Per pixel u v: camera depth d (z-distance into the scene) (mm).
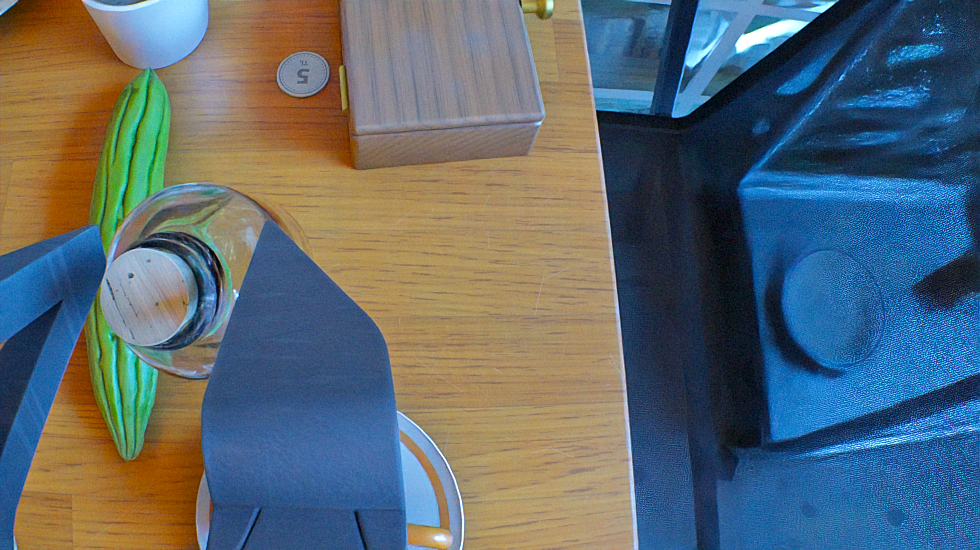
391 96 368
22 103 386
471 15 390
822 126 638
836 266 618
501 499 357
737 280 733
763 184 706
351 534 73
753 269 714
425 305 382
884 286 568
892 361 551
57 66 396
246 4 424
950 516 471
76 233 135
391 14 384
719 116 763
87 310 139
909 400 530
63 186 375
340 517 75
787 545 617
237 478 73
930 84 528
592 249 403
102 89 396
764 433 674
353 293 379
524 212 405
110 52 403
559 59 438
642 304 747
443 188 403
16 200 368
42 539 317
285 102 407
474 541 349
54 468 330
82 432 338
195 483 339
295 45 419
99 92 395
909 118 550
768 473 659
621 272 752
